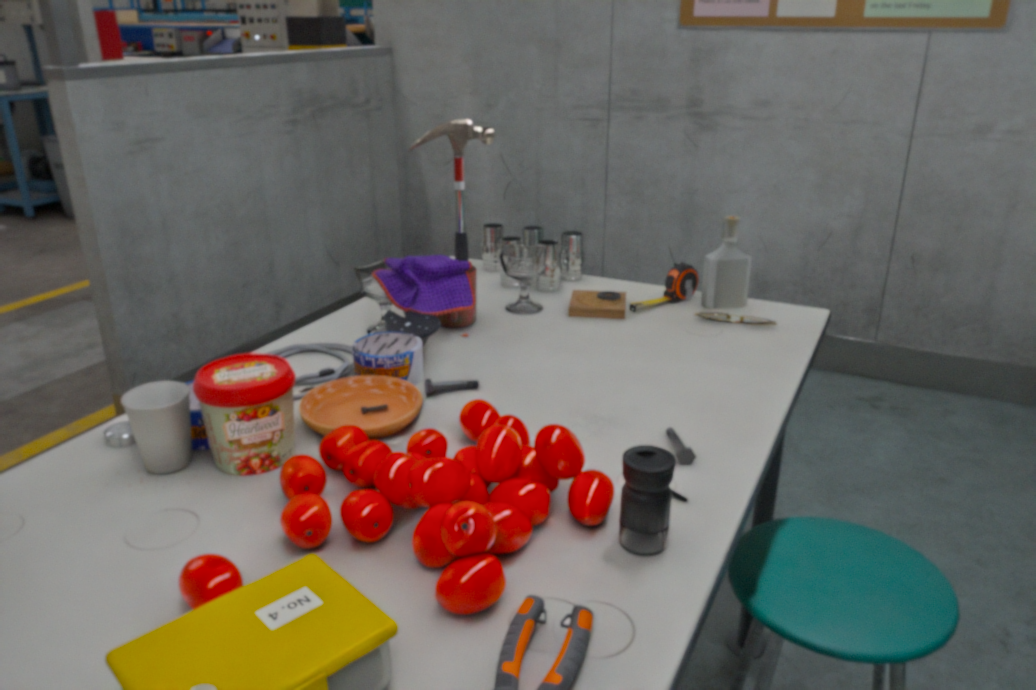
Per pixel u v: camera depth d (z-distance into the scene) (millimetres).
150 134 2422
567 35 3043
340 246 3313
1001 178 2585
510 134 3286
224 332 2822
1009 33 2447
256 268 2908
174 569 794
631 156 3095
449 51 3278
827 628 1130
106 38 5563
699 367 1241
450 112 3371
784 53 2738
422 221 3620
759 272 3032
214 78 2599
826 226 2870
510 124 3270
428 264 1336
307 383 1181
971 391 2842
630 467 780
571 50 3056
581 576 784
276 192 2934
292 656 597
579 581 777
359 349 1198
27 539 840
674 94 2945
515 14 3104
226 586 713
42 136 5557
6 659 684
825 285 2942
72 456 995
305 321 3191
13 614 735
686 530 853
